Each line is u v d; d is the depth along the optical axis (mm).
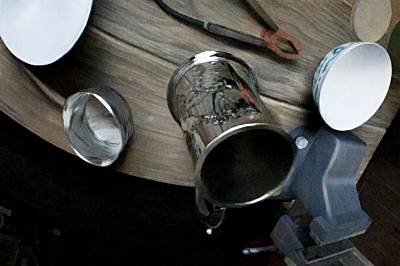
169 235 955
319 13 310
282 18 278
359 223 278
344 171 316
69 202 490
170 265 943
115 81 167
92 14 143
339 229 250
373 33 374
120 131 133
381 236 1246
